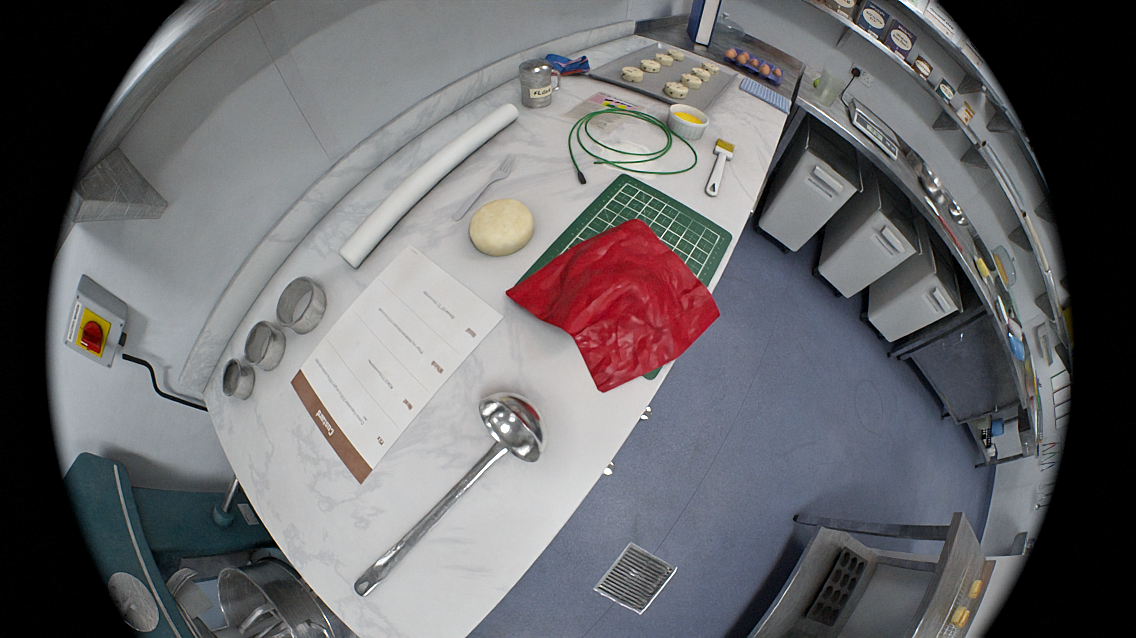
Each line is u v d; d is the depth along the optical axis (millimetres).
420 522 322
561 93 609
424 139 553
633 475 1179
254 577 305
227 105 182
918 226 910
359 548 309
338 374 385
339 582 288
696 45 837
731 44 919
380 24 298
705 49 825
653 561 1094
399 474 346
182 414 332
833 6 393
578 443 361
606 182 495
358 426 363
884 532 538
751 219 1616
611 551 1079
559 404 376
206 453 418
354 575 295
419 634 272
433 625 279
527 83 519
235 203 308
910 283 939
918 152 699
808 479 1135
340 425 362
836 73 777
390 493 337
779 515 1090
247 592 344
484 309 415
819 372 1306
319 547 303
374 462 348
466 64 527
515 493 342
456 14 390
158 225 174
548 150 525
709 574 1024
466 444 360
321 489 332
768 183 1740
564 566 1060
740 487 1146
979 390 722
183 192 196
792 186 1121
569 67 625
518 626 963
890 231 842
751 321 1394
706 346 1352
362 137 468
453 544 320
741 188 505
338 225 478
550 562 1066
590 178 498
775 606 772
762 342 1359
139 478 195
